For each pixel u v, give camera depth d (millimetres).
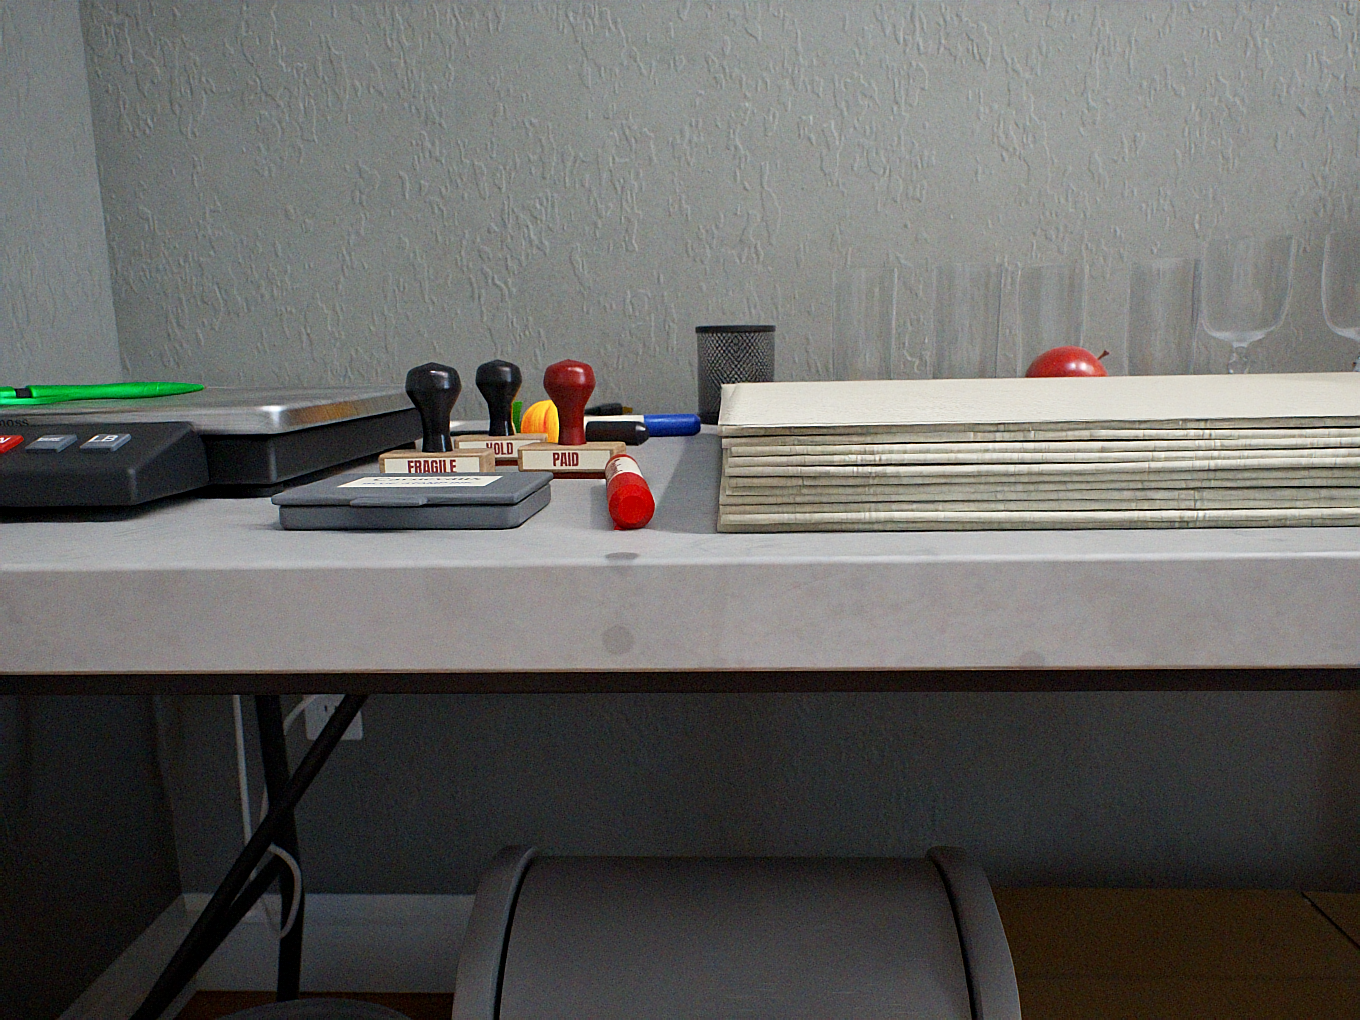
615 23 1056
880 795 1194
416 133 1084
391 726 1206
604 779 1206
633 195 1085
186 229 1113
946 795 1191
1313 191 1054
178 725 1218
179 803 1237
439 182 1092
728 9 1048
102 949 1098
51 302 1028
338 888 1247
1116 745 1171
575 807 1214
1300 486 401
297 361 1133
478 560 366
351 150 1090
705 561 361
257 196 1103
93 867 1084
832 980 542
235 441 524
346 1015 782
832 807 1200
